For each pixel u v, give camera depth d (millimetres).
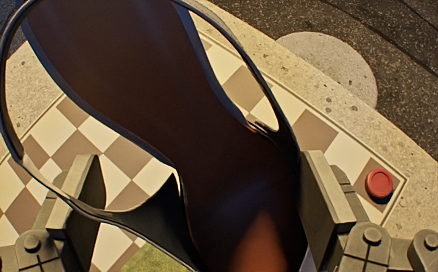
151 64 116
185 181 158
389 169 381
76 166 103
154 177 378
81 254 89
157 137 137
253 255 178
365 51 1357
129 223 110
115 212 105
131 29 107
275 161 171
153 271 334
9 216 355
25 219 355
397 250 80
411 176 378
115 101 120
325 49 815
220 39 451
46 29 98
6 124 63
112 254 344
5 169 378
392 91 1283
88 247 96
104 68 111
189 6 68
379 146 393
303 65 437
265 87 89
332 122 405
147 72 118
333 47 818
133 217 116
